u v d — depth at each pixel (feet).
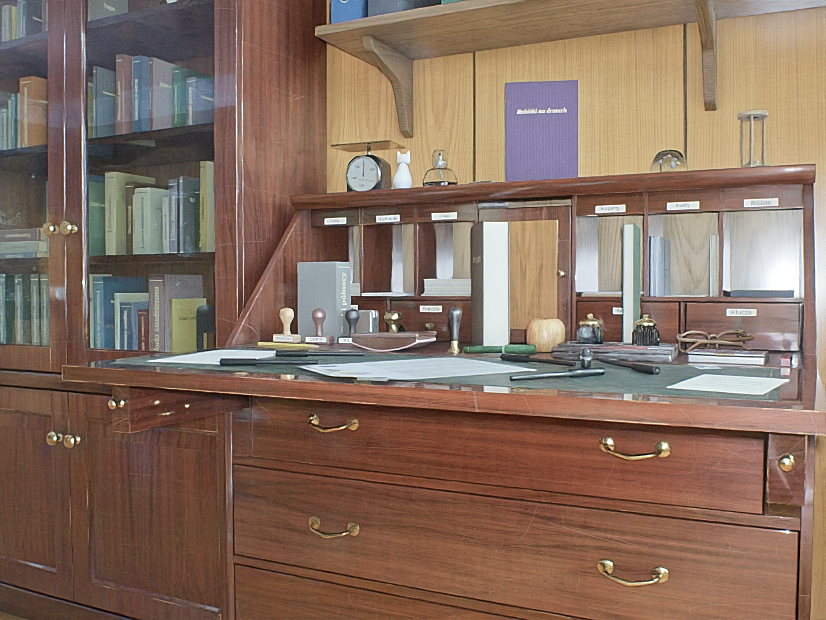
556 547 4.054
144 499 5.903
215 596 5.649
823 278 4.954
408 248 6.129
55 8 6.187
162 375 3.564
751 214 5.031
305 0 6.156
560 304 4.962
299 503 4.757
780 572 3.581
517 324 5.082
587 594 3.988
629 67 5.452
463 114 6.013
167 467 5.789
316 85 6.320
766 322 4.433
